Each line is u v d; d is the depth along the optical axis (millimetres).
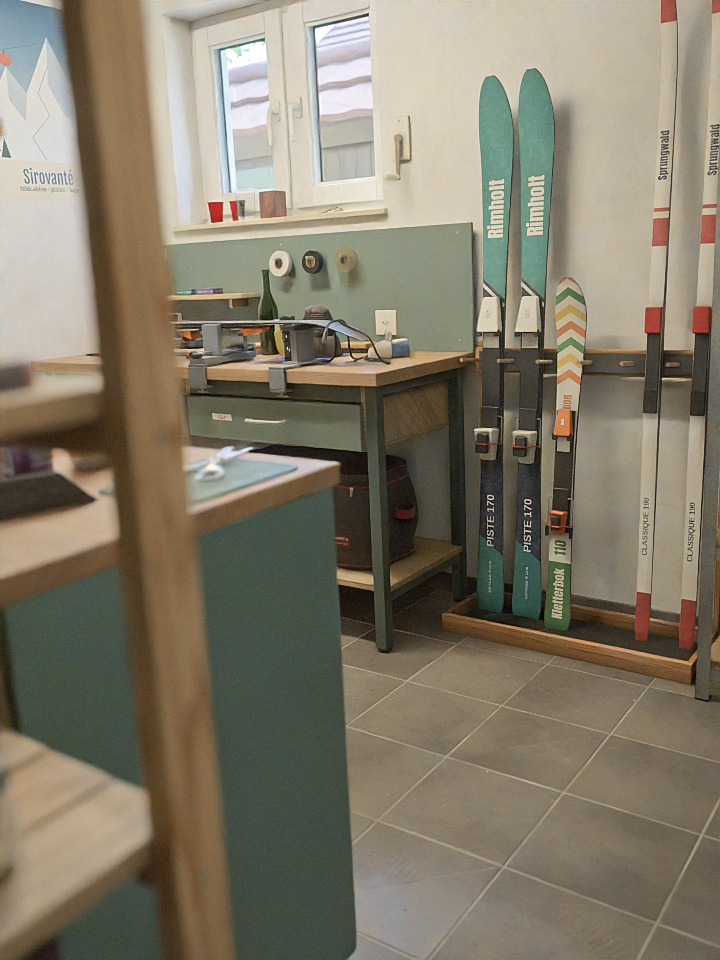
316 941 1382
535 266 2786
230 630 1152
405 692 2552
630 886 1726
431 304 3073
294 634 1263
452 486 3118
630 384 2778
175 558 591
